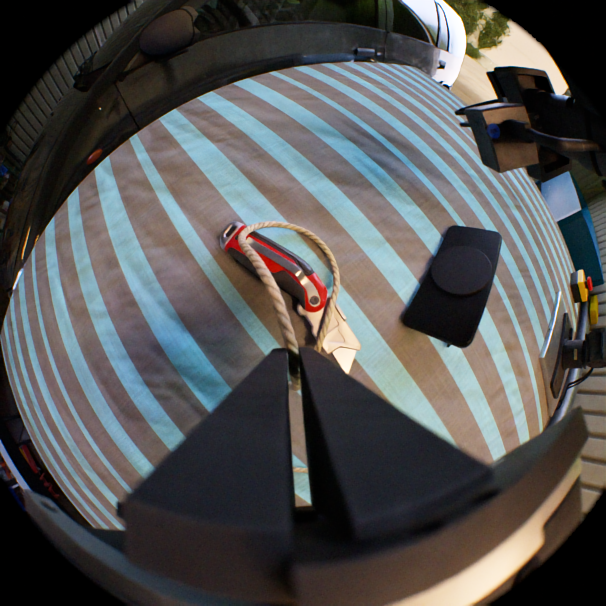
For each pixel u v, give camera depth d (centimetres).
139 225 18.3
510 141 6.0
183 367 17.2
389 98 26.3
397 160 23.2
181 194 19.3
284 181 20.7
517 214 26.5
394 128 24.5
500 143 6.4
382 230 21.2
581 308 51.8
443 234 22.3
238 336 18.2
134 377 16.3
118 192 18.4
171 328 17.6
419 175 23.3
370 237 20.9
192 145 20.3
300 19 41.8
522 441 20.5
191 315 18.0
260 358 18.2
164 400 16.5
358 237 20.8
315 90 24.2
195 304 18.1
